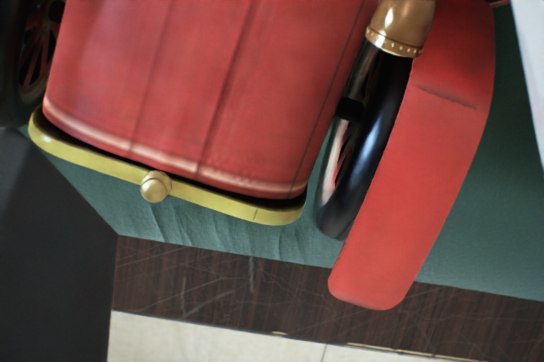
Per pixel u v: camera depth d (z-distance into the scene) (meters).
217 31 0.123
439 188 0.123
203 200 0.134
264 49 0.124
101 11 0.125
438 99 0.121
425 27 0.113
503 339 0.233
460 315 0.229
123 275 0.226
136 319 1.145
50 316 0.071
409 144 0.121
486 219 0.212
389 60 0.138
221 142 0.131
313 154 0.138
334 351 1.162
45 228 0.073
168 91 0.128
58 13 0.154
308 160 0.138
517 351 0.234
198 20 0.123
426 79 0.121
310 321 0.231
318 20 0.123
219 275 0.225
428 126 0.121
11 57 0.136
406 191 0.124
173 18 0.123
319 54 0.126
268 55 0.124
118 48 0.126
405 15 0.112
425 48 0.124
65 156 0.133
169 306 0.230
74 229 0.078
